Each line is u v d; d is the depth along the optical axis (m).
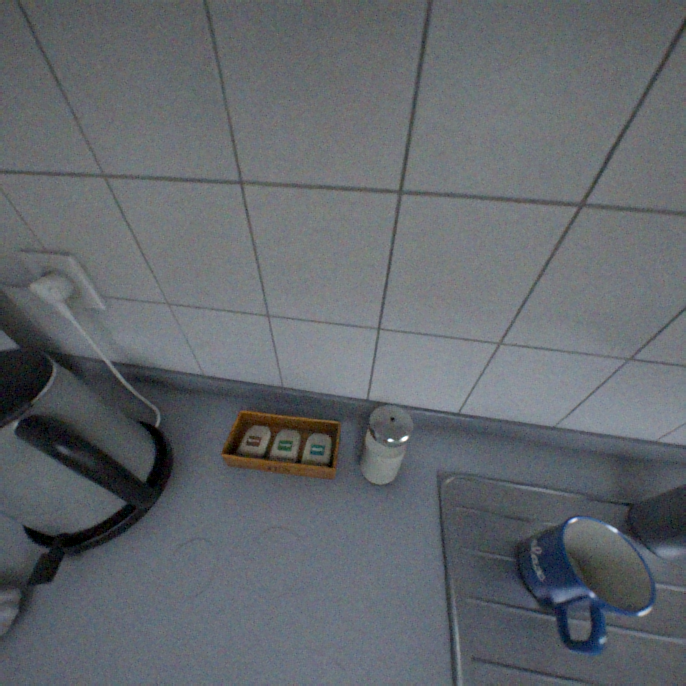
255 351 0.417
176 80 0.207
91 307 0.398
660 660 0.269
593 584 0.301
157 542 0.342
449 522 0.361
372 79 0.189
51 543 0.322
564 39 0.162
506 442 0.448
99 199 0.287
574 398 0.371
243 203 0.265
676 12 0.147
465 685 0.259
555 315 0.290
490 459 0.427
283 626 0.290
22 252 0.348
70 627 0.284
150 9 0.182
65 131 0.246
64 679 0.258
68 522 0.303
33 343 0.515
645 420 0.377
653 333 0.284
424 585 0.316
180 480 0.398
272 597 0.307
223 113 0.217
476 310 0.303
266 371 0.447
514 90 0.181
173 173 0.256
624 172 0.199
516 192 0.221
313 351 0.395
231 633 0.285
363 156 0.222
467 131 0.200
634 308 0.269
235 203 0.266
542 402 0.387
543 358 0.333
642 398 0.350
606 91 0.173
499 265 0.264
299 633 0.286
